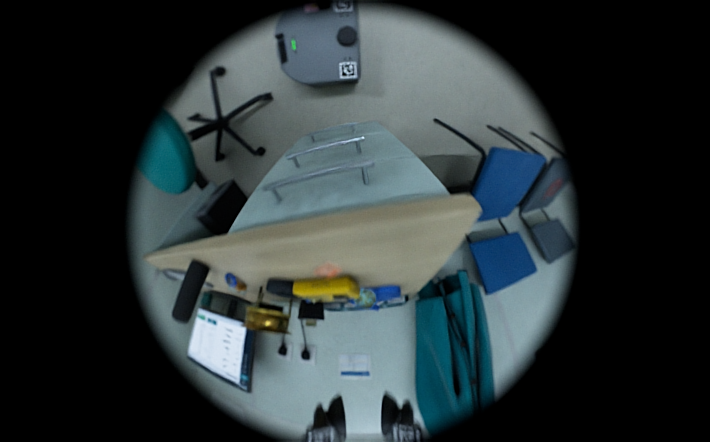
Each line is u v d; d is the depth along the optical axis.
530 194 0.456
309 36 0.227
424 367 0.320
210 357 0.317
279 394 0.327
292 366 0.419
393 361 0.393
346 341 0.478
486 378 0.165
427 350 0.348
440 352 0.285
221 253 0.173
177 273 0.287
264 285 0.298
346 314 0.556
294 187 0.258
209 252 0.172
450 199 0.137
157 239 0.384
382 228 0.137
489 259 0.468
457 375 0.238
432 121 0.598
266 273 0.230
